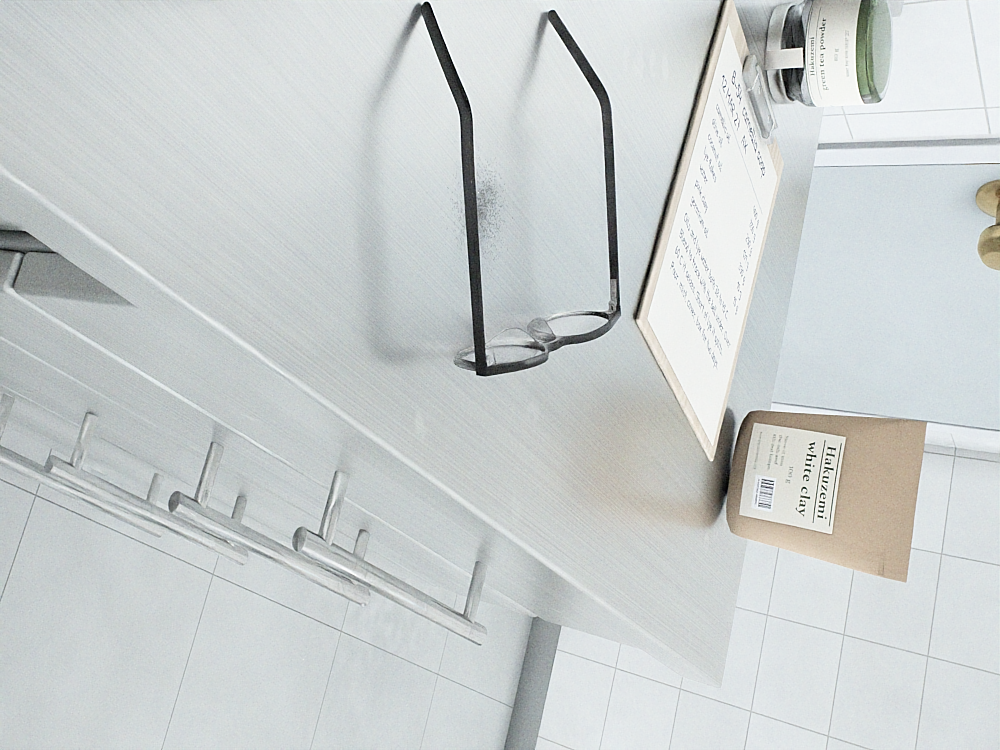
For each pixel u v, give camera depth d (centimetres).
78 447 72.7
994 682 167.4
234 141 37.8
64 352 55.5
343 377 43.6
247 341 39.0
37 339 54.9
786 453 78.5
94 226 33.3
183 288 36.4
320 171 41.6
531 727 210.2
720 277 76.4
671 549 73.4
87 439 73.0
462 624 68.3
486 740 206.4
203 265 37.0
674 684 196.8
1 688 119.2
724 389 78.6
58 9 31.7
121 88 33.8
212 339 39.3
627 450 66.5
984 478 178.1
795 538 77.0
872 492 75.0
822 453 77.1
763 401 87.4
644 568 69.9
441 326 49.0
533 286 55.6
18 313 50.4
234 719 149.7
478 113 50.4
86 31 32.6
